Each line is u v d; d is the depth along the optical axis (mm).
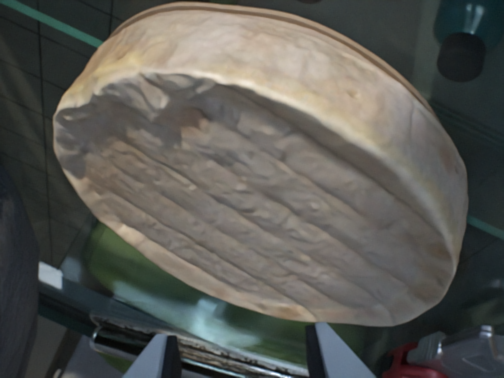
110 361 1501
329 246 192
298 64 145
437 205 156
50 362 3786
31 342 298
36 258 266
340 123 142
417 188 152
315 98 141
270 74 143
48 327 3884
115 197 215
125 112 170
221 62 144
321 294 222
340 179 161
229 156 170
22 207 252
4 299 225
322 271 206
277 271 218
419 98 162
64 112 177
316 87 143
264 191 179
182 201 200
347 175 159
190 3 164
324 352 114
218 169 178
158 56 151
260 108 149
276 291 233
